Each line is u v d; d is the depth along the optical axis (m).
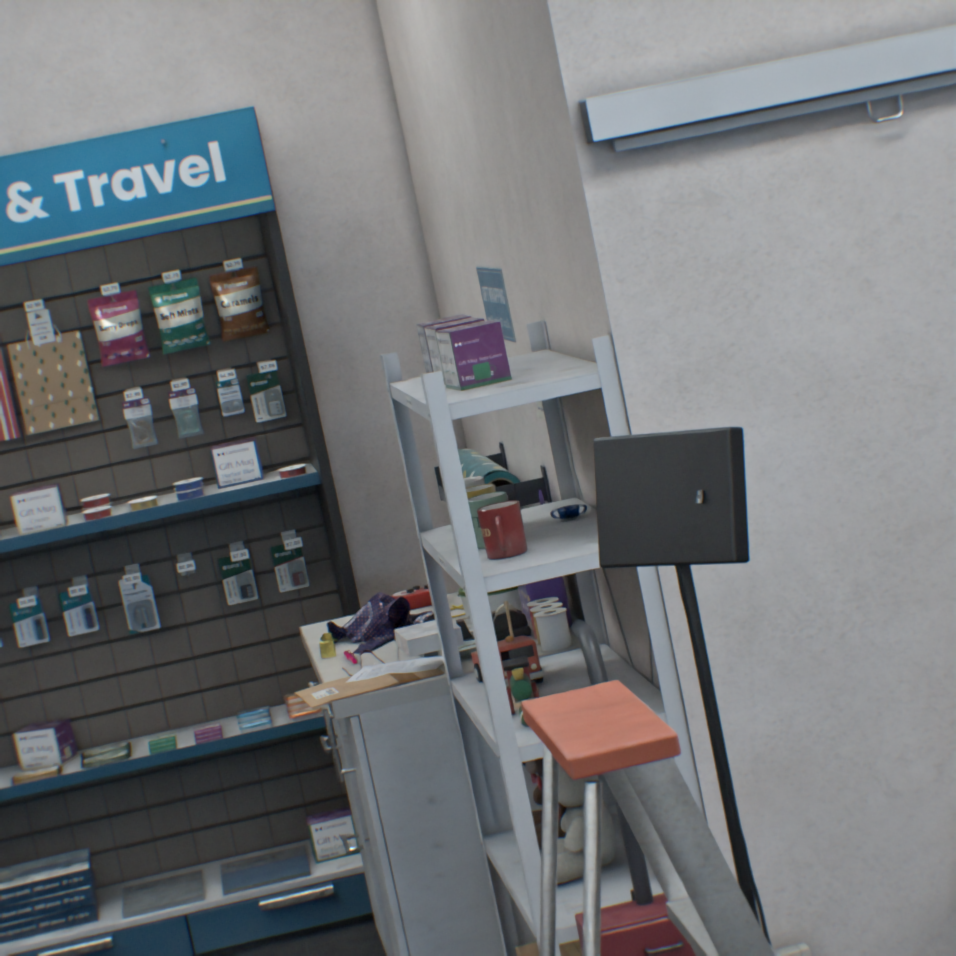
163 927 6.830
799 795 4.690
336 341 7.188
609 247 4.540
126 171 6.652
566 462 5.368
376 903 6.160
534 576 4.593
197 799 7.240
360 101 7.132
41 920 6.844
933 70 4.514
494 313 6.034
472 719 5.040
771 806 4.684
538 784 5.222
